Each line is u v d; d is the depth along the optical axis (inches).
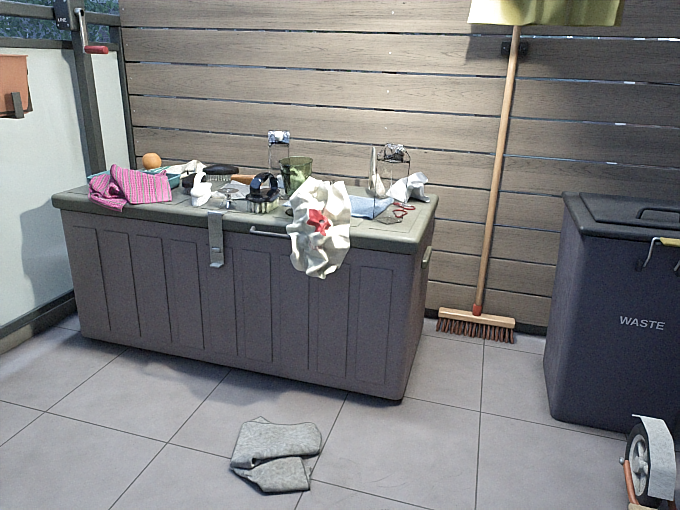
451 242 74.21
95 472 49.13
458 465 51.54
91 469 49.46
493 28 63.42
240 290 60.53
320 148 74.94
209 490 47.55
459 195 71.59
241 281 60.05
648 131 62.51
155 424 55.74
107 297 66.83
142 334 67.31
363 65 69.27
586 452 53.89
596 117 63.57
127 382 62.64
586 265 50.92
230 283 60.40
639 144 63.25
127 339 68.38
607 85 62.07
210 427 55.58
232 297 61.00
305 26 69.66
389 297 55.17
